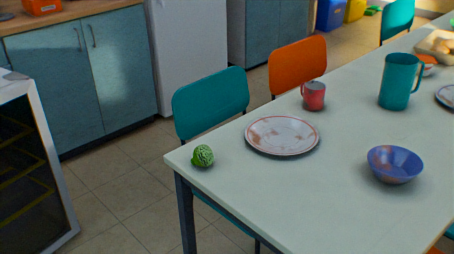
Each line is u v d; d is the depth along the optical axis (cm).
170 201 223.6
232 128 146.3
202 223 209.5
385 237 102.8
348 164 127.7
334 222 107.4
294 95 165.9
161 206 220.5
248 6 321.6
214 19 283.2
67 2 231.7
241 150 135.0
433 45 205.9
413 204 112.4
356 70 184.3
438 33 208.6
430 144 135.7
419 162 119.0
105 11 227.3
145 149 264.8
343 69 185.4
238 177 123.5
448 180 120.4
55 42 215.9
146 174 243.5
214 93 161.2
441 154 131.0
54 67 220.9
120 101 258.5
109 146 268.4
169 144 268.9
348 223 107.0
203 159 123.9
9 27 197.7
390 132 142.1
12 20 206.5
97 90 244.3
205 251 194.4
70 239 202.3
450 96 161.1
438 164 126.8
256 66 365.0
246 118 151.8
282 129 143.8
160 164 251.3
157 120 294.4
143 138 275.4
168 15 256.3
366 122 147.8
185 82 288.4
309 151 133.8
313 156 131.5
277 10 346.6
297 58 187.9
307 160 129.8
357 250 99.6
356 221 107.6
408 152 122.9
